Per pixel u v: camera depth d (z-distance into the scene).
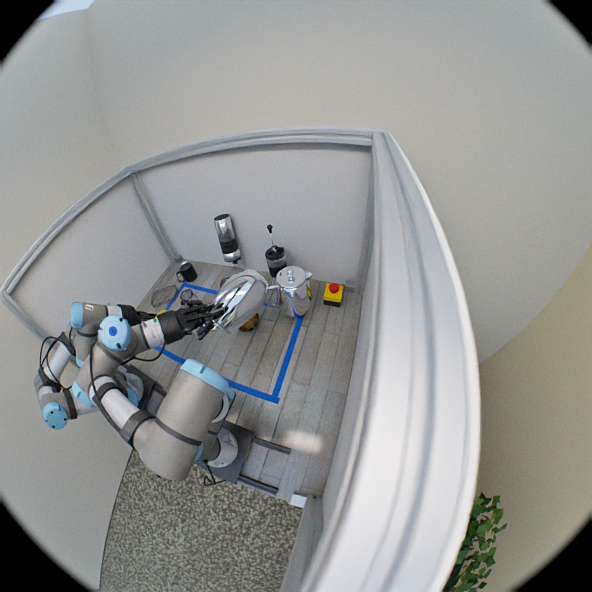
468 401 0.055
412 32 0.241
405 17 0.209
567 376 0.379
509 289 0.720
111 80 0.408
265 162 0.594
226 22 0.295
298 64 0.407
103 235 0.644
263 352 0.719
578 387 0.281
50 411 0.173
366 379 0.091
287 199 0.678
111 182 0.596
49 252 0.393
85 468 0.500
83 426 0.622
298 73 0.430
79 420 0.606
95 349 0.241
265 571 0.448
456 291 0.089
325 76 0.423
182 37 0.322
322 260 0.839
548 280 0.574
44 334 0.361
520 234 0.530
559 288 0.558
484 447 0.812
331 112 0.507
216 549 0.542
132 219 0.786
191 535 0.590
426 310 0.091
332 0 0.218
